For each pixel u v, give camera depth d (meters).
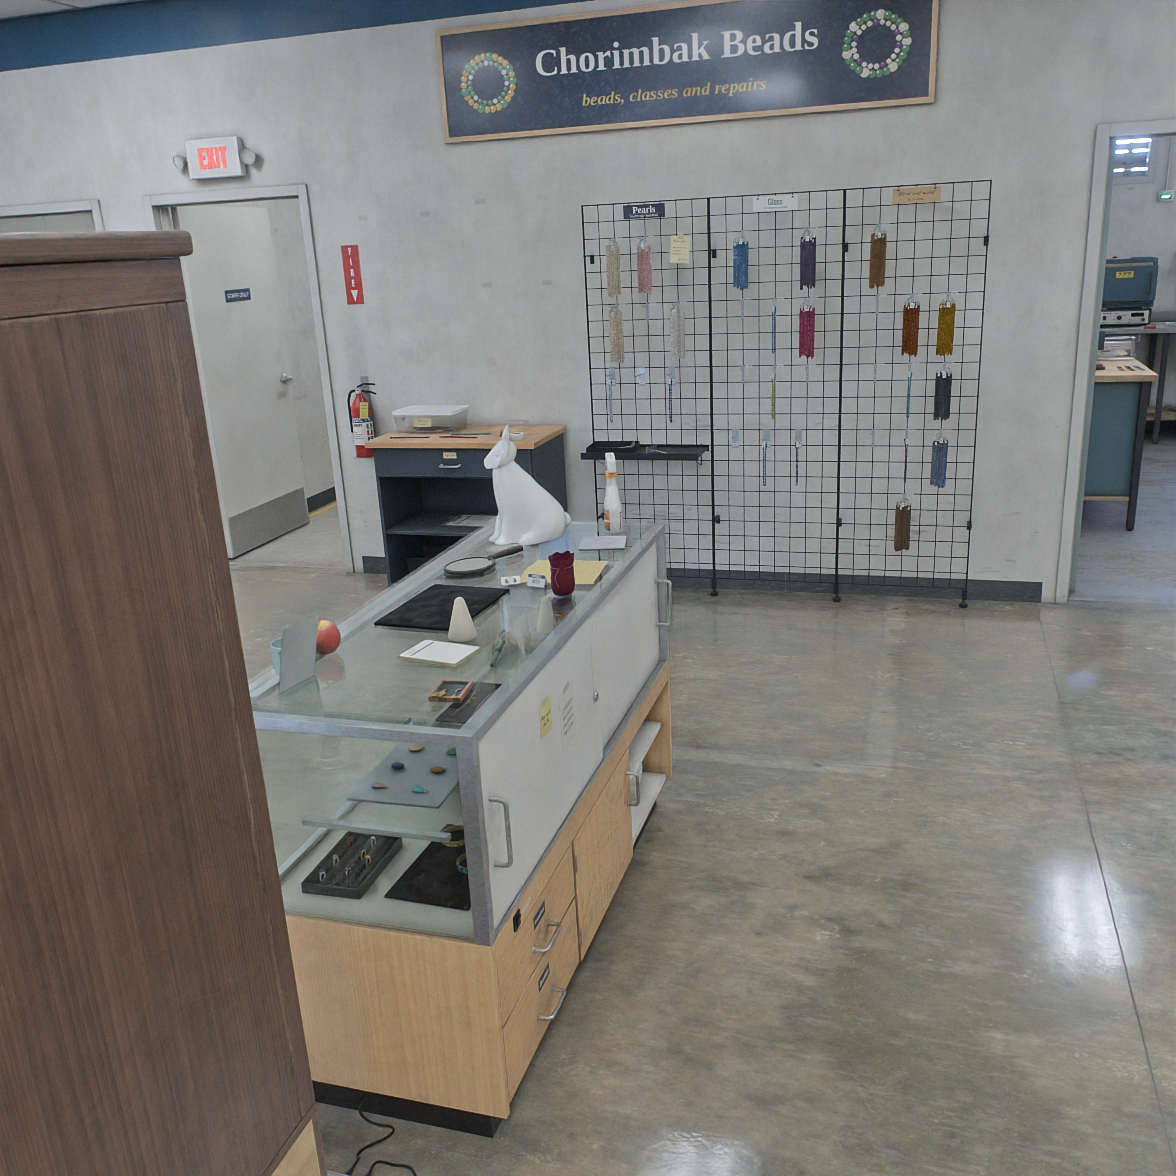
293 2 5.392
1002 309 4.891
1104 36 4.461
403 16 5.257
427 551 6.101
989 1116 2.258
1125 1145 2.171
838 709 4.197
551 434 5.423
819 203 4.975
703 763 3.827
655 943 2.867
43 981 1.147
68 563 1.153
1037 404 4.972
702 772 3.763
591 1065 2.456
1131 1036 2.456
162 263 1.269
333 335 5.895
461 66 5.236
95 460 1.184
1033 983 2.643
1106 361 6.643
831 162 4.907
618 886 3.128
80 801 1.186
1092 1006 2.556
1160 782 3.538
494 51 5.169
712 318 5.278
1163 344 8.400
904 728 4.011
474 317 5.630
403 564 5.836
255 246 6.796
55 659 1.142
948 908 2.948
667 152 5.099
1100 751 3.762
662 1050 2.490
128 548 1.239
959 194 4.797
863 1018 2.556
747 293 5.193
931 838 3.287
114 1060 1.256
